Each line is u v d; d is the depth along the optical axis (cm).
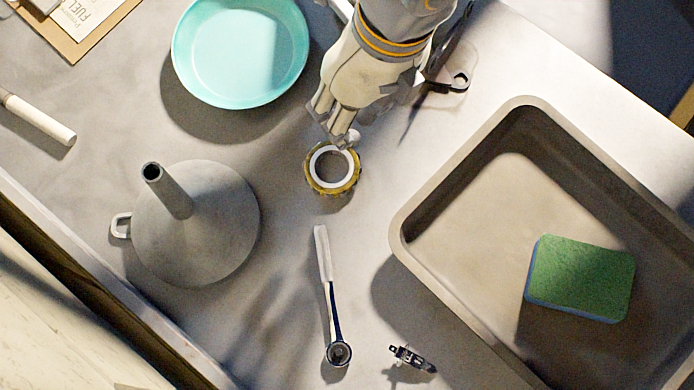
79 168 86.1
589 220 82.2
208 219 77.9
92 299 84.2
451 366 79.1
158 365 78.3
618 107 86.0
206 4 89.1
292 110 87.1
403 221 79.3
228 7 90.0
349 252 82.6
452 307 76.7
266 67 88.0
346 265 82.2
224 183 81.2
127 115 87.6
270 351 80.1
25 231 91.3
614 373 77.9
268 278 82.1
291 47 88.5
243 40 89.0
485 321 79.6
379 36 57.0
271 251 82.9
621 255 77.9
